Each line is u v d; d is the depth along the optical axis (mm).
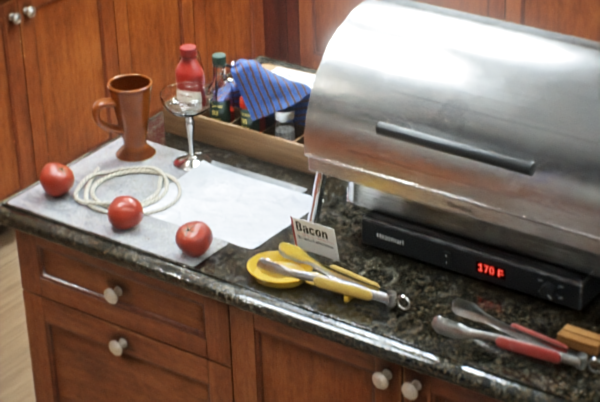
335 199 3128
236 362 2975
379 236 2935
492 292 2823
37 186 3207
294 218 2912
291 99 3230
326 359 2851
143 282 3035
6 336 4455
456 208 2778
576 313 2757
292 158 3228
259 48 5618
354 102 2847
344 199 3127
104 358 3199
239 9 5485
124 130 3269
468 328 2656
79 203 3142
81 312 3173
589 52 2735
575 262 2742
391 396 2786
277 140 3233
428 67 2801
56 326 3237
